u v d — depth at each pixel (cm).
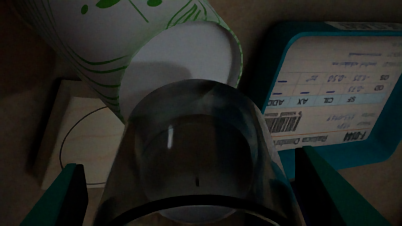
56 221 13.1
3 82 30.4
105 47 20.6
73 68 23.6
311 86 42.8
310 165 14.9
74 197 14.4
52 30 23.7
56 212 13.2
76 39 22.0
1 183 34.1
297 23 37.4
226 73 23.1
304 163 15.0
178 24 20.4
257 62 38.9
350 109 47.2
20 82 30.9
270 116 42.4
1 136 32.2
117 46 20.1
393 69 47.0
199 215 19.7
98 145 33.3
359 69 44.6
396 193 61.6
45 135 32.8
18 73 30.5
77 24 21.9
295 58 40.1
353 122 48.5
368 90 46.9
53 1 23.2
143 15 20.2
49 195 14.0
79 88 31.5
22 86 31.1
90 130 32.3
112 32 20.5
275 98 41.5
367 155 49.7
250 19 36.6
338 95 45.2
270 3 36.7
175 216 19.6
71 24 22.2
